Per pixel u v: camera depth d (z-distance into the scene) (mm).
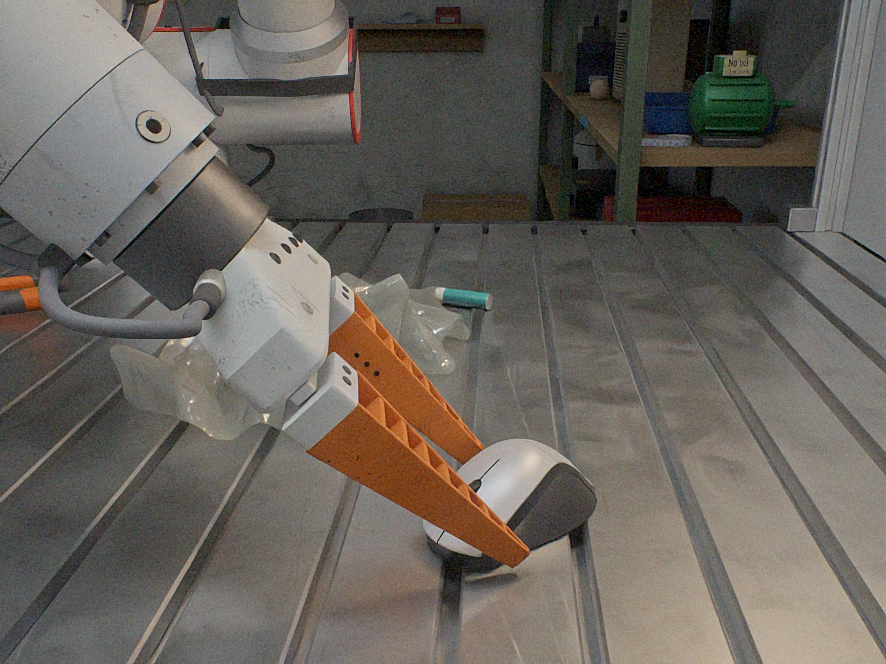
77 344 634
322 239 932
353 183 3503
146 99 291
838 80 892
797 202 1680
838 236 930
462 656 322
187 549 388
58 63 275
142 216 297
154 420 513
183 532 400
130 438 491
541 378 569
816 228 946
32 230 303
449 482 331
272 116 837
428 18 3260
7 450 478
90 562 379
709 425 502
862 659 320
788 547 387
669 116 1481
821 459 463
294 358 295
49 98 274
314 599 372
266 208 330
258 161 3491
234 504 441
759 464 458
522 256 861
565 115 2288
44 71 273
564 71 2261
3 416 528
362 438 307
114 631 336
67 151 279
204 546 397
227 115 835
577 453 471
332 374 304
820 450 473
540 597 354
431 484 327
